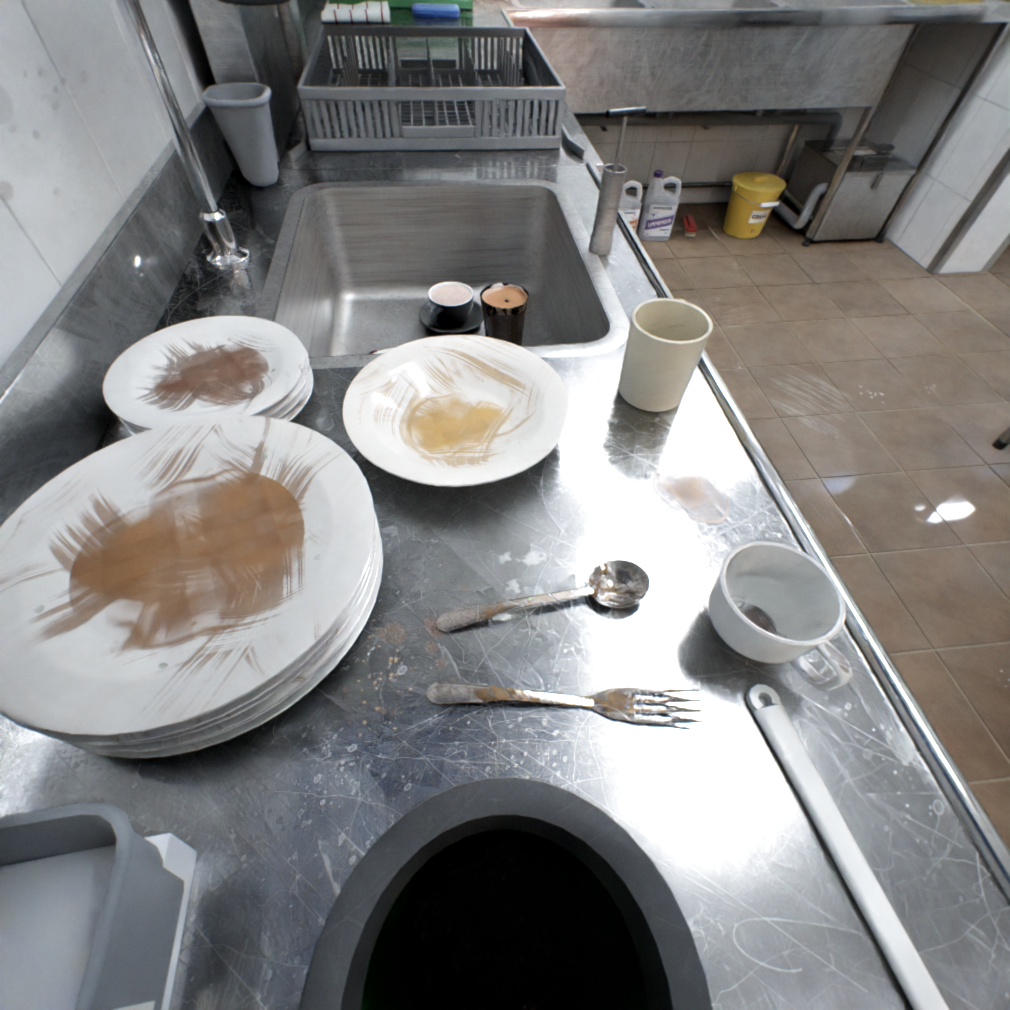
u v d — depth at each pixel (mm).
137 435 452
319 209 955
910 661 1371
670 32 2027
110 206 635
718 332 2285
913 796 357
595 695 390
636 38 2027
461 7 1904
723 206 3087
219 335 589
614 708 383
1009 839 1132
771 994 294
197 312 690
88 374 535
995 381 2111
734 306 2418
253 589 378
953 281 2595
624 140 2811
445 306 975
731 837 339
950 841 342
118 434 548
